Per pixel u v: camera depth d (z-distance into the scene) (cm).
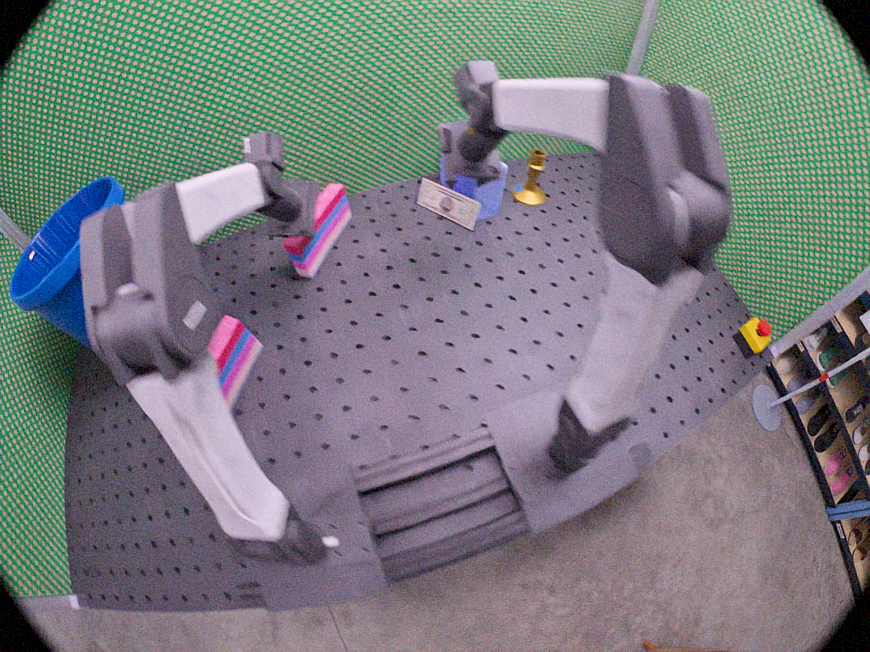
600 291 64.7
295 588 35.2
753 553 86.4
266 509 26.8
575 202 79.2
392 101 63.1
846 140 24.9
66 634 55.5
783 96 33.6
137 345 16.5
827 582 64.4
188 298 18.7
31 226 39.8
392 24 47.8
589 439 32.3
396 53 53.6
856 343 75.5
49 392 44.4
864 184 24.6
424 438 50.6
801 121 32.5
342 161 71.9
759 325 51.5
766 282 55.2
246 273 68.2
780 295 51.9
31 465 32.9
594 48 61.2
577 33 57.0
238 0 33.0
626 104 14.3
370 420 52.1
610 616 85.1
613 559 97.5
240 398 53.5
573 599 90.9
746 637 65.0
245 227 75.7
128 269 18.0
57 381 47.9
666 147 14.5
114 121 38.0
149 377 18.7
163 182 54.8
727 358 56.0
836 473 88.3
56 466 39.8
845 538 68.8
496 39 55.9
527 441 46.6
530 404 49.5
